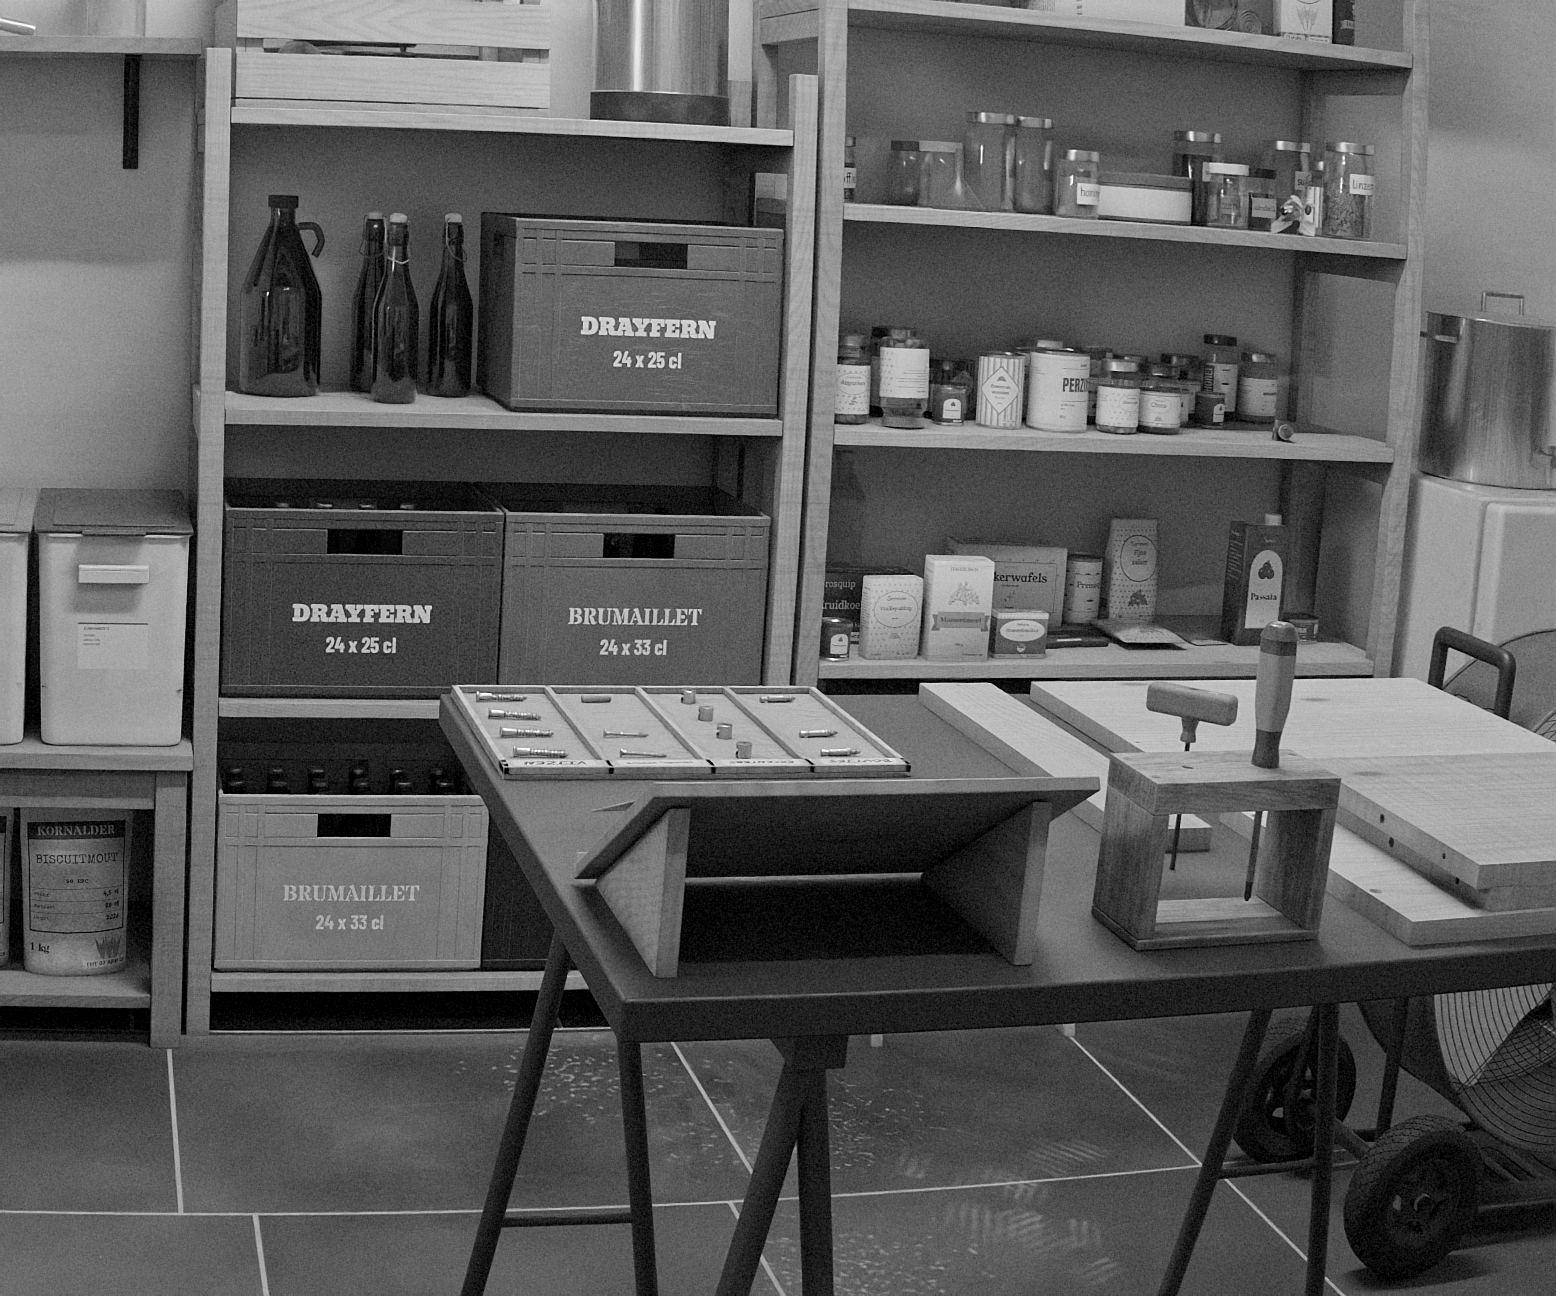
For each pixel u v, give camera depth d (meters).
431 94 3.086
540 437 3.512
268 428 3.508
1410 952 1.369
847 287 3.475
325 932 3.267
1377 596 3.192
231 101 3.123
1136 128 3.432
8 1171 2.805
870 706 2.095
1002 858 1.418
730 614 3.193
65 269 3.465
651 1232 2.153
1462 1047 2.471
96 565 3.113
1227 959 1.380
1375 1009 2.536
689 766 1.845
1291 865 1.430
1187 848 1.623
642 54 3.135
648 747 1.932
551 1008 2.109
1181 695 1.554
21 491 3.421
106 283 3.469
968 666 3.189
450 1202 2.723
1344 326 3.487
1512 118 3.424
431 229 3.458
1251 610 3.303
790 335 3.105
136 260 3.464
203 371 3.109
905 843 1.484
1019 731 1.924
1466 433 3.146
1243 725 1.935
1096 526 3.542
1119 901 1.436
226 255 3.083
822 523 3.150
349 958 3.274
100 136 3.432
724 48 3.164
